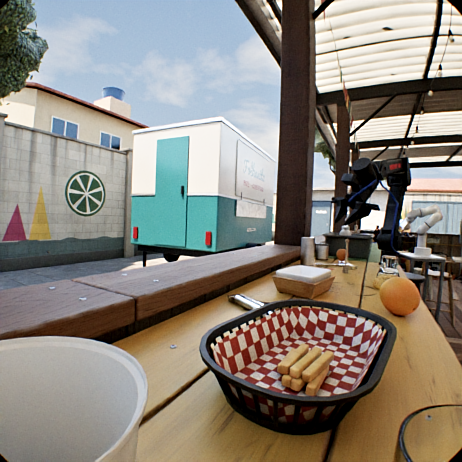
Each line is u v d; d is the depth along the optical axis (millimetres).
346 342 336
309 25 1162
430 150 5446
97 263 6059
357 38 2221
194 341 338
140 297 355
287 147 1230
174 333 359
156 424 191
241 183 5145
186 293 442
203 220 4505
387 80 2856
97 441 98
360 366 279
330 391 235
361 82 2975
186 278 470
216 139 4366
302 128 1195
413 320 427
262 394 170
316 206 11940
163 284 421
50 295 329
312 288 530
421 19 1835
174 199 4726
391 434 179
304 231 1205
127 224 7047
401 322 419
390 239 1004
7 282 3912
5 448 85
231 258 735
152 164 4947
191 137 4571
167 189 4786
